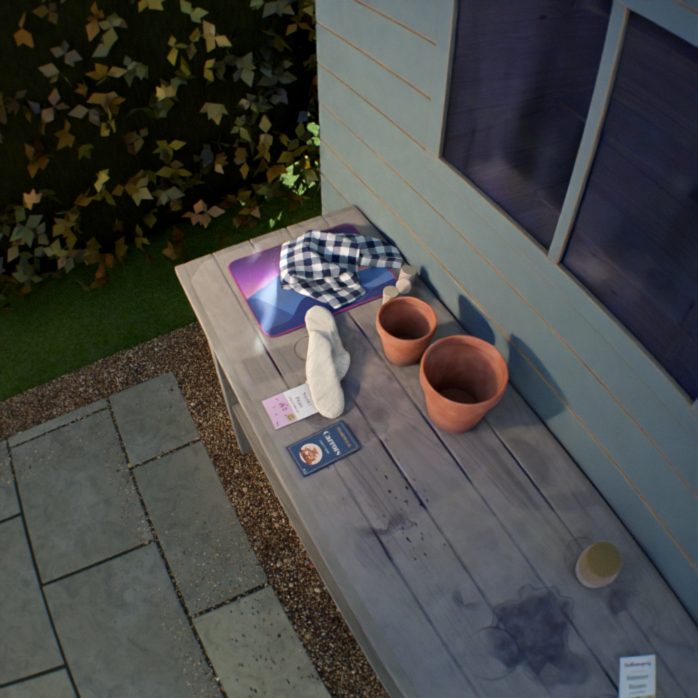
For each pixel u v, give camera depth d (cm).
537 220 247.4
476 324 127.2
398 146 127.6
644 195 208.8
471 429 115.2
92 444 211.7
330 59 139.1
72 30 177.8
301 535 158.2
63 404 223.3
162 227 271.9
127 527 191.0
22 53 174.0
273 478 169.4
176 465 206.8
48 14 168.7
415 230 136.3
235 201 274.9
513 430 114.9
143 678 157.7
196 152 244.9
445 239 125.7
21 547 183.4
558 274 94.6
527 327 110.3
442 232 125.7
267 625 170.9
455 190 112.9
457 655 87.3
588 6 162.3
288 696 156.3
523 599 93.0
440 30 95.1
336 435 114.3
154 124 223.7
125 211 247.5
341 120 147.9
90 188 230.5
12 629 163.4
